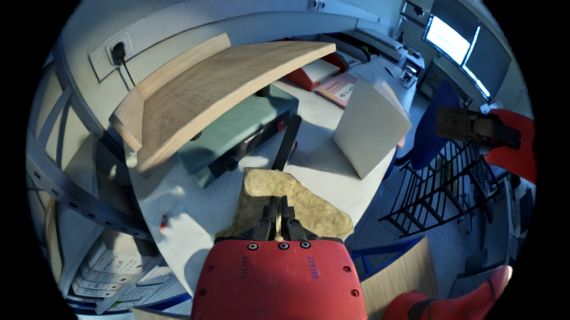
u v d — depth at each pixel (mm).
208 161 243
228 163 268
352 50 703
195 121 137
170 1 228
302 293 63
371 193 315
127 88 324
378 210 1041
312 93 483
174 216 262
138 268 330
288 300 59
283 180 239
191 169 230
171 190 289
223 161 270
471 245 740
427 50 1676
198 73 269
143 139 148
